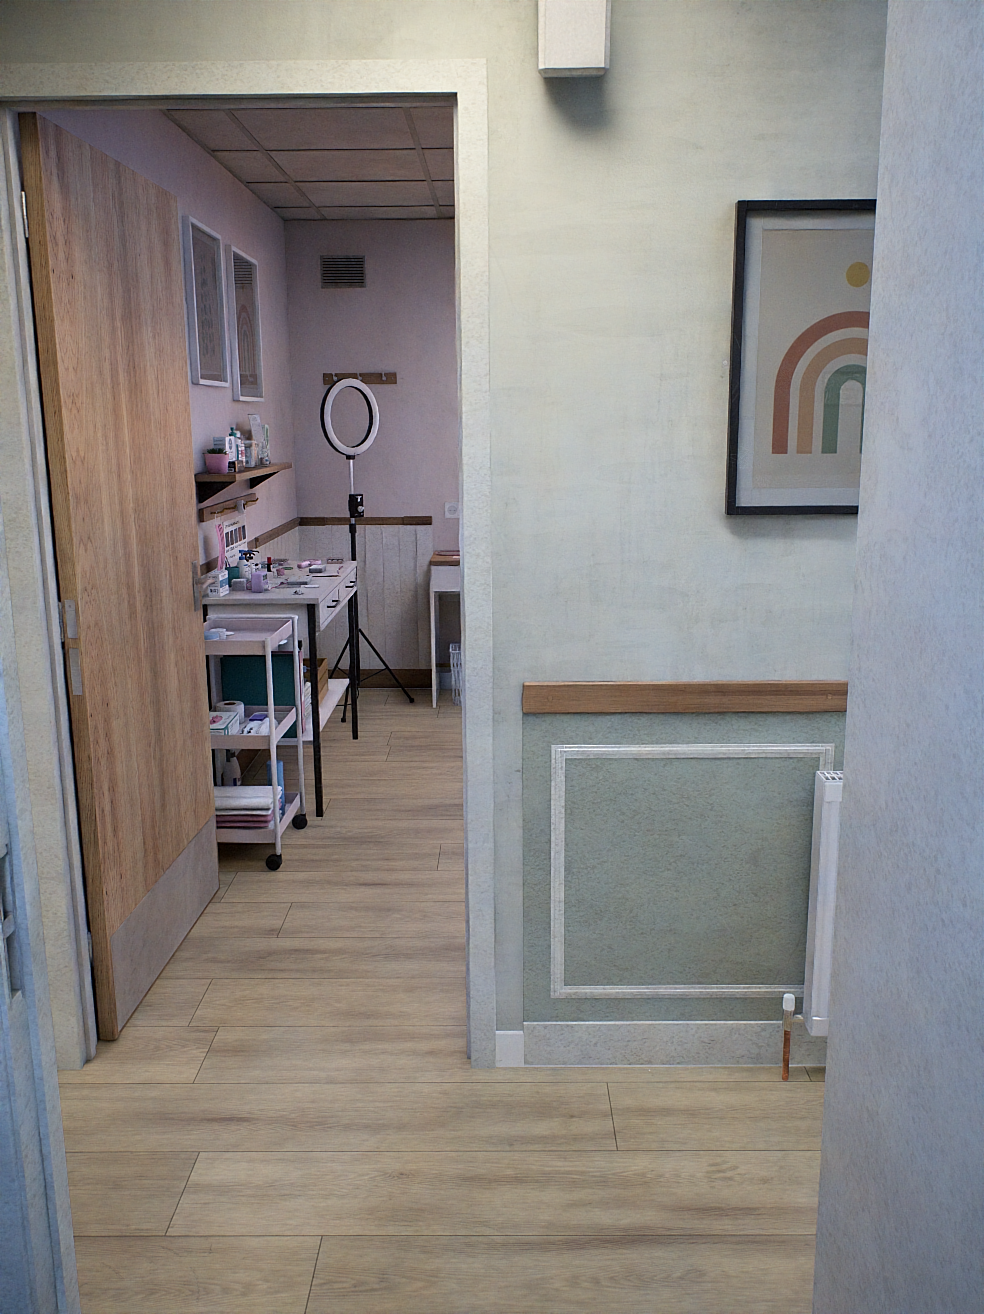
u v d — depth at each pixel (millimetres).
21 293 2340
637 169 2256
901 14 966
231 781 4070
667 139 2244
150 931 3015
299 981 3076
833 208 2242
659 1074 2628
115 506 2770
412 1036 2798
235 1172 2298
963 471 832
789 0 2190
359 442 6108
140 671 2942
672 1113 2481
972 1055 818
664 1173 2285
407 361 6018
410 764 4992
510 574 2427
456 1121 2459
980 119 799
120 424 2802
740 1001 2627
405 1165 2316
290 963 3178
